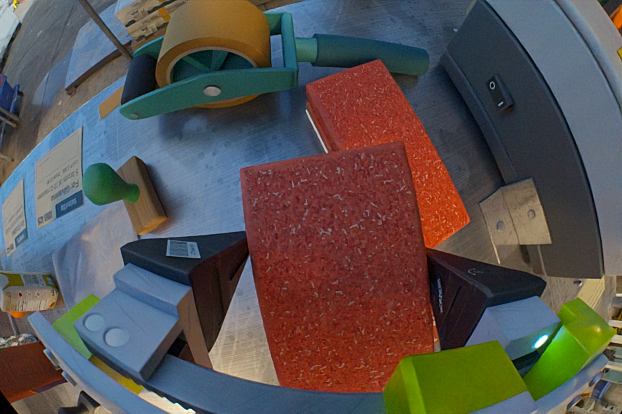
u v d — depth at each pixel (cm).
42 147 20.2
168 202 19.6
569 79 10.0
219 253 6.9
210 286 6.0
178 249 6.2
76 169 19.6
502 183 21.1
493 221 19.7
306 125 22.0
